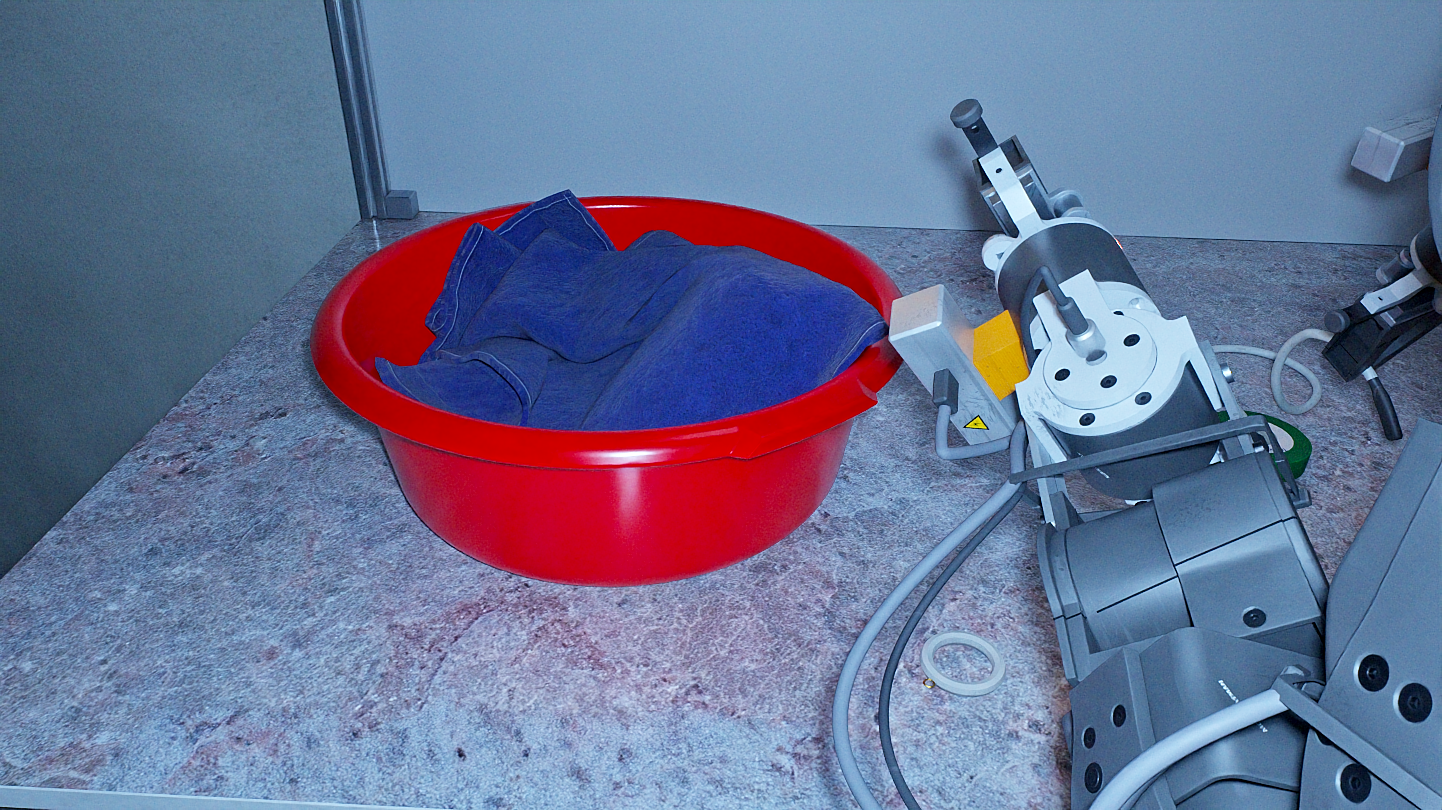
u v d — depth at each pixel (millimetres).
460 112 1130
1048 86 1089
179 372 1416
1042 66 1078
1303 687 243
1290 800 252
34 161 1266
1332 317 567
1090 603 320
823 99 1106
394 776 502
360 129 1122
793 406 548
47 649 571
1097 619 318
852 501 711
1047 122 1109
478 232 767
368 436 770
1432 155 223
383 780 500
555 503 562
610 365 740
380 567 639
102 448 1493
